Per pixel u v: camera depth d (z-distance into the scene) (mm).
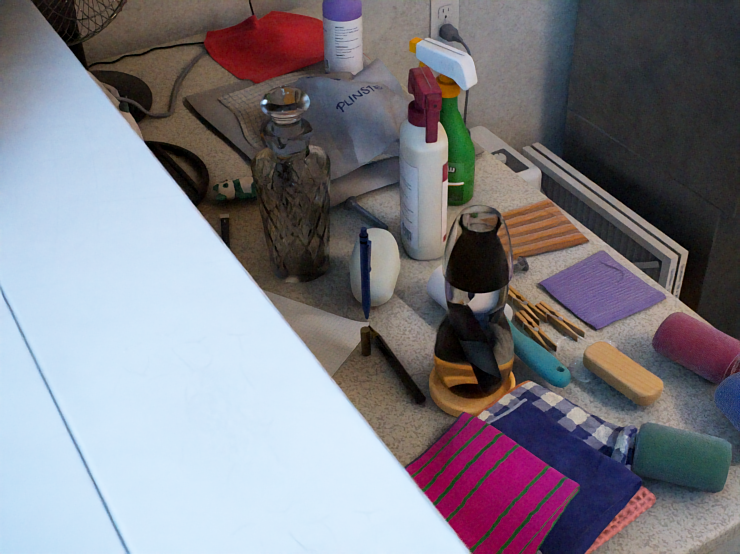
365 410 1115
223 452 449
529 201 1417
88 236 574
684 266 2132
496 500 991
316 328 1219
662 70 2073
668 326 1133
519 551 951
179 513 424
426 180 1235
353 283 1216
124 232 576
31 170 628
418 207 1262
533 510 975
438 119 1217
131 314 522
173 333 510
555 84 2424
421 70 1198
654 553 966
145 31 1802
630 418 1100
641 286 1262
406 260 1319
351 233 1366
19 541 414
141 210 593
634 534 983
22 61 740
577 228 1366
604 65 2225
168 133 1574
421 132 1212
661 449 995
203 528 418
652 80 2109
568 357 1174
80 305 528
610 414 1105
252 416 465
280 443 453
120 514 424
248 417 465
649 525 991
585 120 2353
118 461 446
